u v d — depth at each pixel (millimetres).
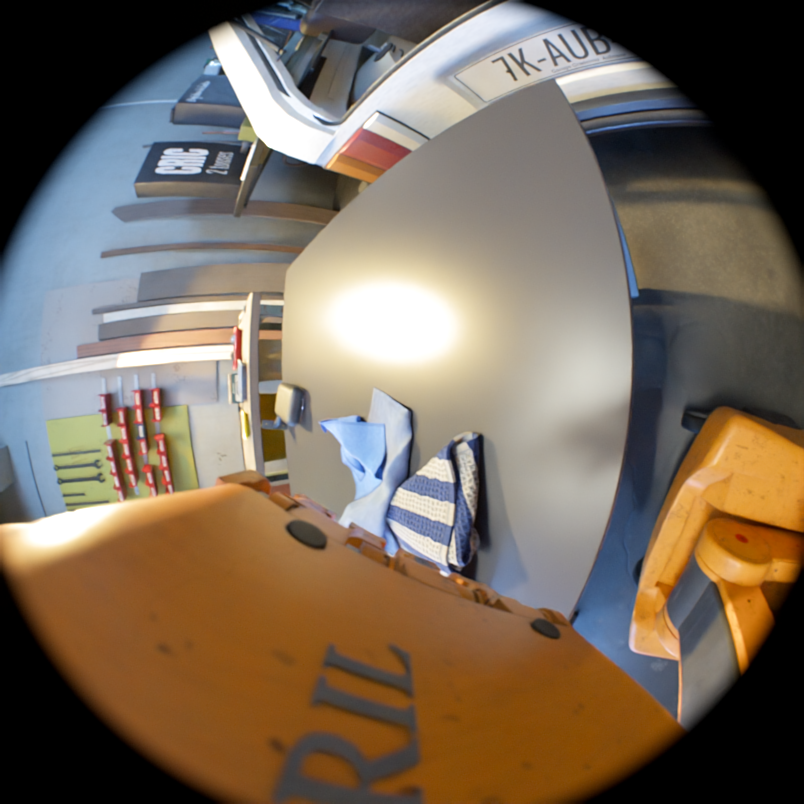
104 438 1167
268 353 1211
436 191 228
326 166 543
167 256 1279
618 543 632
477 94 270
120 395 1232
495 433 215
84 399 1024
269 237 1757
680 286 424
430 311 259
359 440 361
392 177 280
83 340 952
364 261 346
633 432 611
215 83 449
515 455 202
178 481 1602
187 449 1638
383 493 299
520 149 145
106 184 656
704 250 321
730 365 337
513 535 204
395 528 290
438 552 222
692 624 138
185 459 1632
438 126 390
